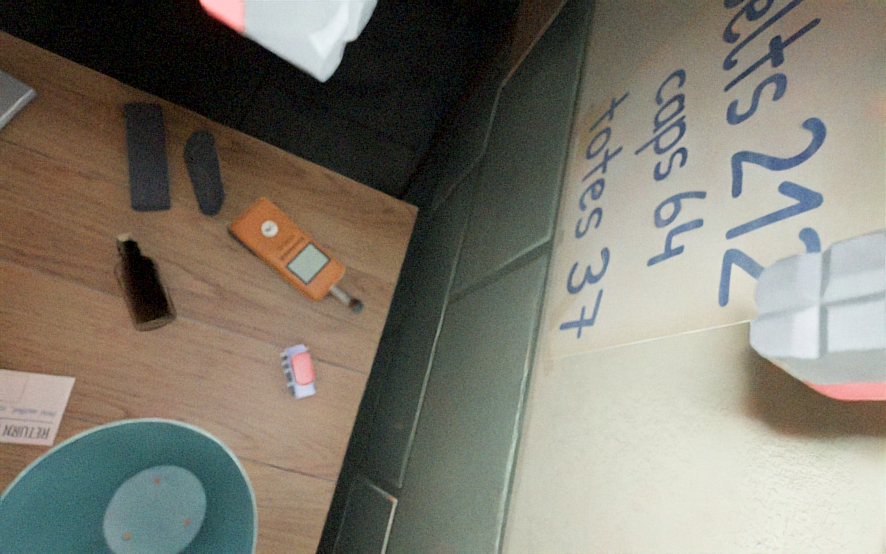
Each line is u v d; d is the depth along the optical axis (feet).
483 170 2.016
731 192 0.664
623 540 0.650
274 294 1.732
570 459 0.816
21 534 1.133
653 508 0.623
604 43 1.297
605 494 0.711
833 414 0.466
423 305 2.164
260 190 1.821
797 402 0.501
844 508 0.431
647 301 0.754
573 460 0.807
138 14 4.731
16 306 1.445
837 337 0.193
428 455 1.444
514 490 0.948
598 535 0.696
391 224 1.984
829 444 0.460
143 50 4.649
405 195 4.196
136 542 1.383
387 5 5.927
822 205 0.528
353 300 1.757
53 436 1.388
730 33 0.788
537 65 1.813
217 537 1.392
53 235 1.532
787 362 0.214
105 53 4.508
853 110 0.532
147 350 1.538
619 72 1.152
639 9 1.169
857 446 0.438
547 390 0.959
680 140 0.817
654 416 0.676
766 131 0.642
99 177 1.628
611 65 1.208
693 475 0.585
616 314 0.820
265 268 1.746
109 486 1.370
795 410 0.500
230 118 4.780
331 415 1.688
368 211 1.962
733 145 0.692
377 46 5.695
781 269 0.234
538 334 1.080
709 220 0.686
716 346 0.620
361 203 1.960
